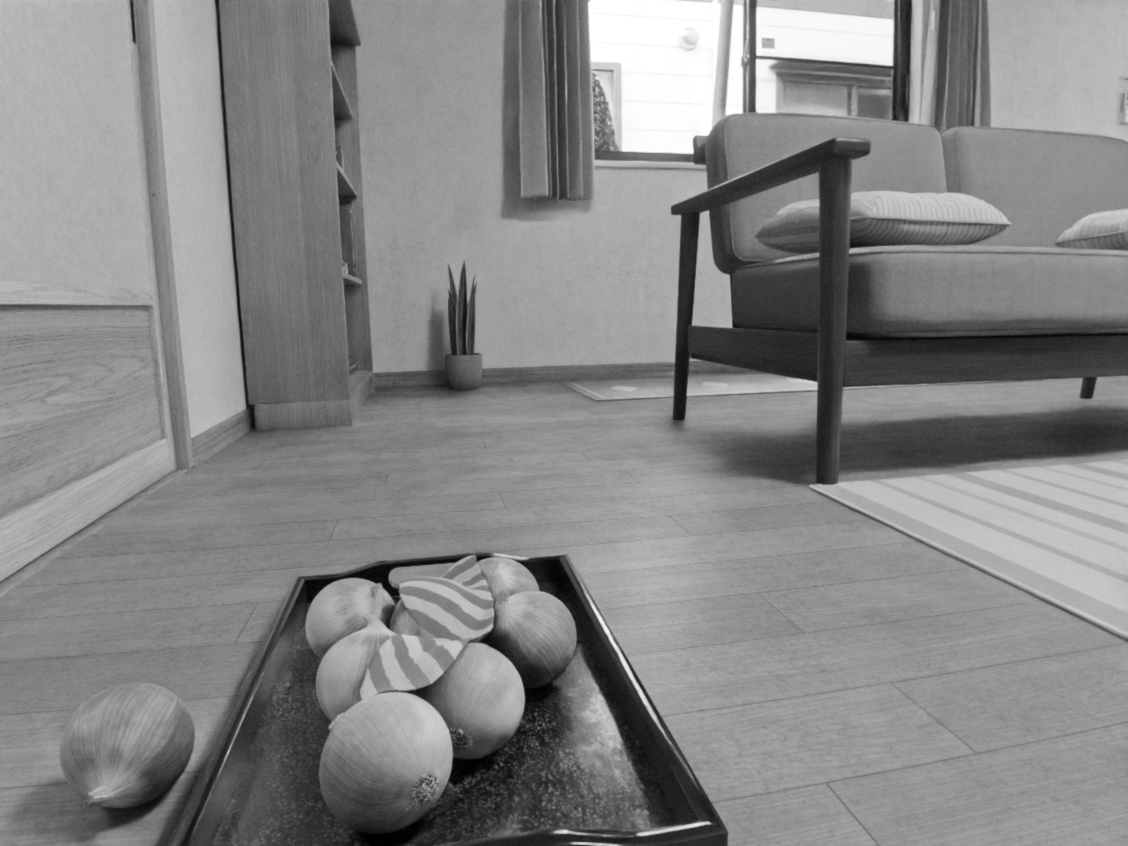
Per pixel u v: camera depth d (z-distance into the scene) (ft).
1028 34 10.615
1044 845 1.276
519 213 9.598
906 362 3.923
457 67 9.139
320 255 6.085
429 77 9.094
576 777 1.502
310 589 2.430
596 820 1.370
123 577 2.749
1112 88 11.058
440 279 9.540
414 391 8.961
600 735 1.652
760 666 1.997
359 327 8.694
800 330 4.591
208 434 5.068
